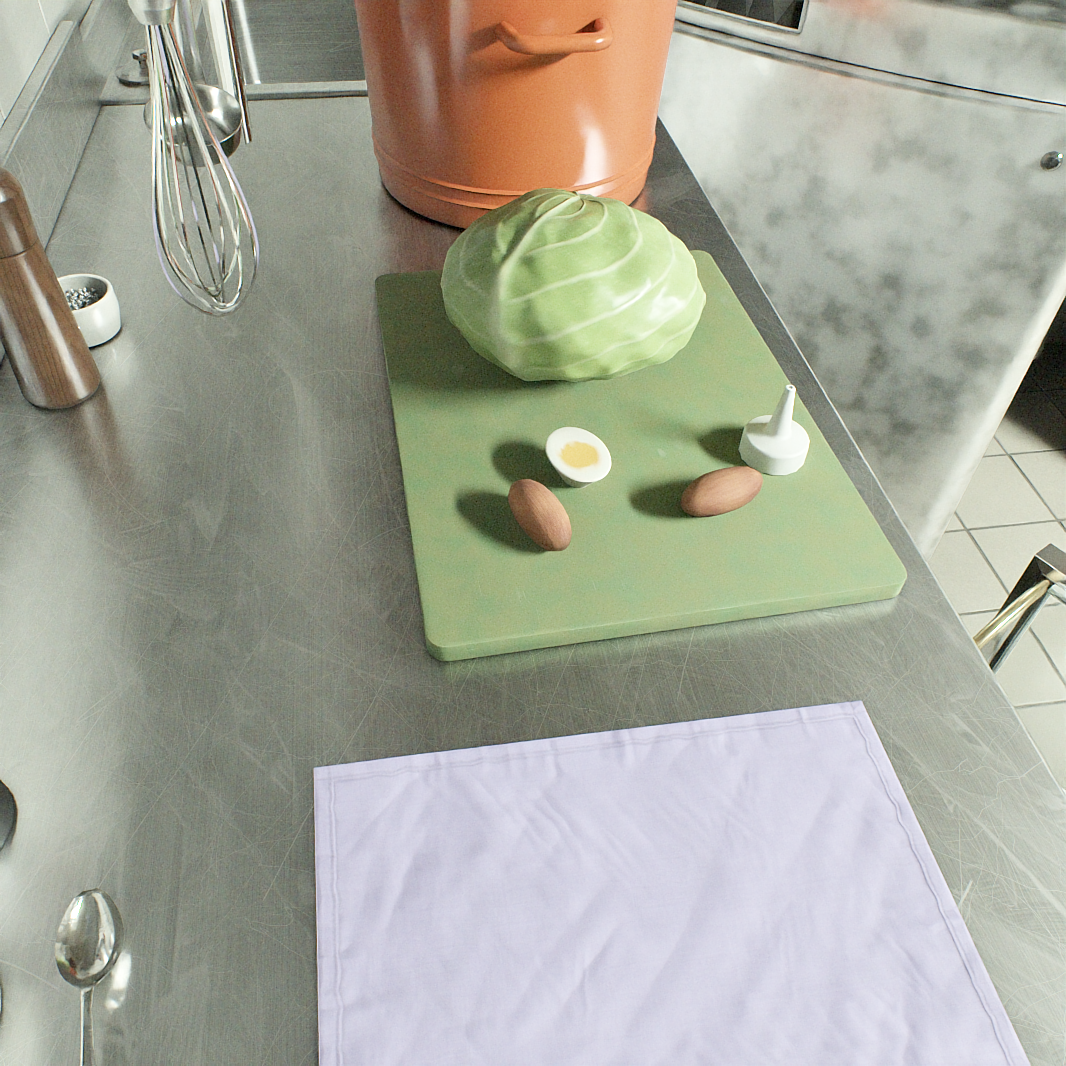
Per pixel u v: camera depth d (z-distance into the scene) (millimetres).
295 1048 393
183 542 591
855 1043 399
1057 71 1150
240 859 449
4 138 780
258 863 448
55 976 410
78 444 652
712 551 578
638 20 757
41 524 598
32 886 437
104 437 658
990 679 535
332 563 582
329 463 645
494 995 409
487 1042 396
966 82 1198
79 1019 398
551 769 486
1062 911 443
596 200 629
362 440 663
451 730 502
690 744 499
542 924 431
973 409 1476
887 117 1240
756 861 455
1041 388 2220
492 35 728
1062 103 1173
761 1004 409
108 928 422
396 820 464
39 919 427
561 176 826
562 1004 407
